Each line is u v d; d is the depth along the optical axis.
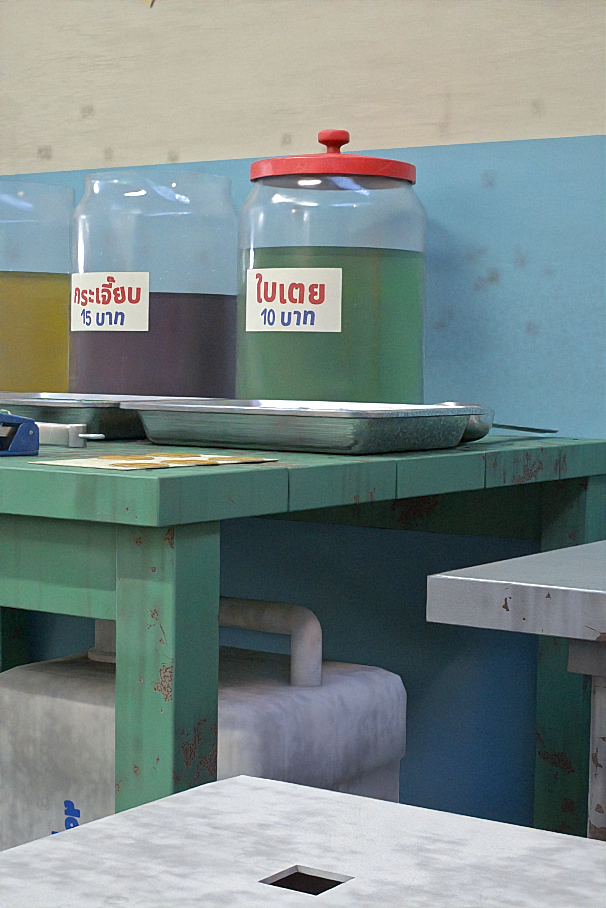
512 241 1.695
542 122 1.670
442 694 1.763
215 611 1.096
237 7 1.875
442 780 1.768
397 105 1.764
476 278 1.720
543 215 1.674
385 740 1.414
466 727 1.749
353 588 1.821
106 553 1.099
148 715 1.075
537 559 1.128
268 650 1.889
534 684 1.702
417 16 1.745
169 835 0.706
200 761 1.090
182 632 1.068
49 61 2.038
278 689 1.344
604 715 1.065
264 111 1.861
